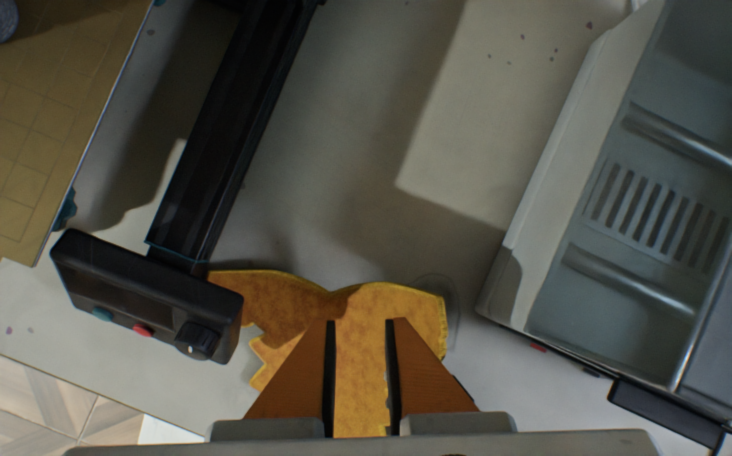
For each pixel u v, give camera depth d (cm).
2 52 31.8
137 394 42.0
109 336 42.1
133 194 42.7
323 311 39.5
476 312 44.2
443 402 10.3
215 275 41.6
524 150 45.2
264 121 41.3
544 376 44.4
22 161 31.6
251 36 39.0
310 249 43.5
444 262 44.3
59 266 32.9
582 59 46.0
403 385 10.7
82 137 31.9
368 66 44.6
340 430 39.0
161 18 43.6
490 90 45.3
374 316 36.8
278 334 41.0
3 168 31.5
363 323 37.5
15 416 112.9
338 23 44.6
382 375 36.5
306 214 43.6
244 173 41.4
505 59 45.5
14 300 41.7
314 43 44.4
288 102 44.0
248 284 41.4
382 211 44.1
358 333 37.8
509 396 44.1
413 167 44.5
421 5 45.2
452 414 9.7
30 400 113.3
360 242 43.8
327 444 7.2
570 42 46.0
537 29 45.8
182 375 42.3
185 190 38.1
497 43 45.5
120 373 42.0
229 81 38.7
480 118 45.1
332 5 44.6
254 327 42.9
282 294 40.8
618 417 44.7
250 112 38.7
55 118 31.9
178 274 33.5
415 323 34.0
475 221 44.6
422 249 44.2
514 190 45.0
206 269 42.9
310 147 43.9
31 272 41.9
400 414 10.7
